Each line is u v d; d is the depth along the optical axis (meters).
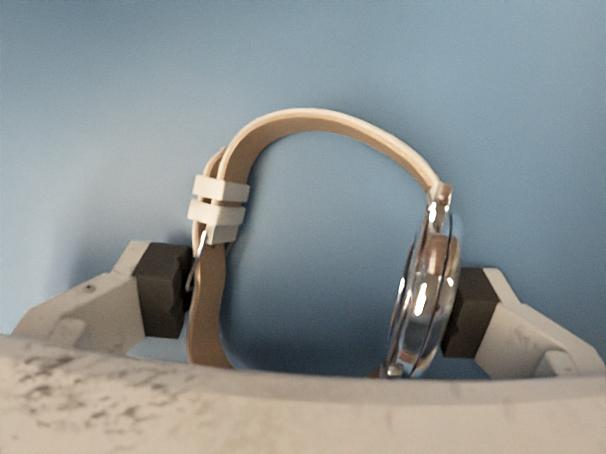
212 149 0.117
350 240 0.119
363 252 0.119
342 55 0.114
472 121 0.116
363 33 0.114
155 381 0.055
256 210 0.118
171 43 0.114
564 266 0.119
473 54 0.114
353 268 0.120
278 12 0.113
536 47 0.113
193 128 0.116
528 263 0.119
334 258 0.119
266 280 0.120
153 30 0.114
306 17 0.113
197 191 0.101
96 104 0.116
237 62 0.115
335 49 0.114
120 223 0.119
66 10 0.113
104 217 0.119
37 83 0.115
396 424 0.052
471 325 0.095
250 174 0.117
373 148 0.116
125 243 0.119
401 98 0.115
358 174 0.117
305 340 0.122
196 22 0.113
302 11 0.113
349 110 0.116
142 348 0.122
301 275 0.120
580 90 0.114
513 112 0.115
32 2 0.113
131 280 0.089
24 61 0.114
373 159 0.117
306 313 0.121
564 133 0.115
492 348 0.094
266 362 0.122
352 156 0.117
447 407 0.054
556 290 0.120
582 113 0.115
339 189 0.118
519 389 0.058
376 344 0.122
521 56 0.114
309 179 0.117
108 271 0.120
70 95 0.115
